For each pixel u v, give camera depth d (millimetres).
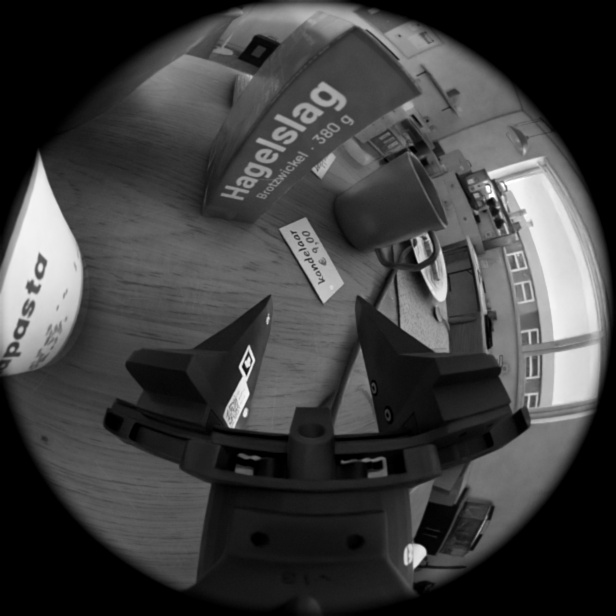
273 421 134
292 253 166
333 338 180
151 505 69
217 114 135
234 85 142
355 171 261
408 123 2007
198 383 56
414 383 61
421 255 340
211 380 64
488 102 1083
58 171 51
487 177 1465
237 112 84
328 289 183
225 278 129
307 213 184
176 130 111
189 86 114
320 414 54
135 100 81
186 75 110
